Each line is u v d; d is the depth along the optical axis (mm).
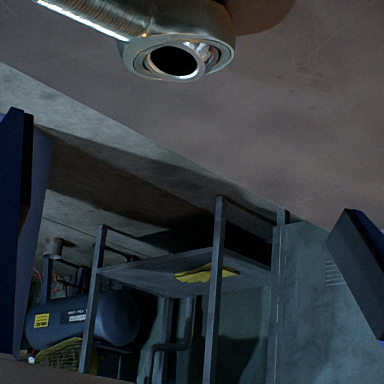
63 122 2420
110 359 3480
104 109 338
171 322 3523
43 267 3838
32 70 311
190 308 3428
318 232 2612
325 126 337
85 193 2995
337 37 272
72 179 2868
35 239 2440
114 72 307
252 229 3241
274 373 2538
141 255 3731
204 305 3461
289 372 2500
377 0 250
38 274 4011
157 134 357
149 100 327
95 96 327
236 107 327
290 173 388
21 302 2330
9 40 291
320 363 2433
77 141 2546
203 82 309
